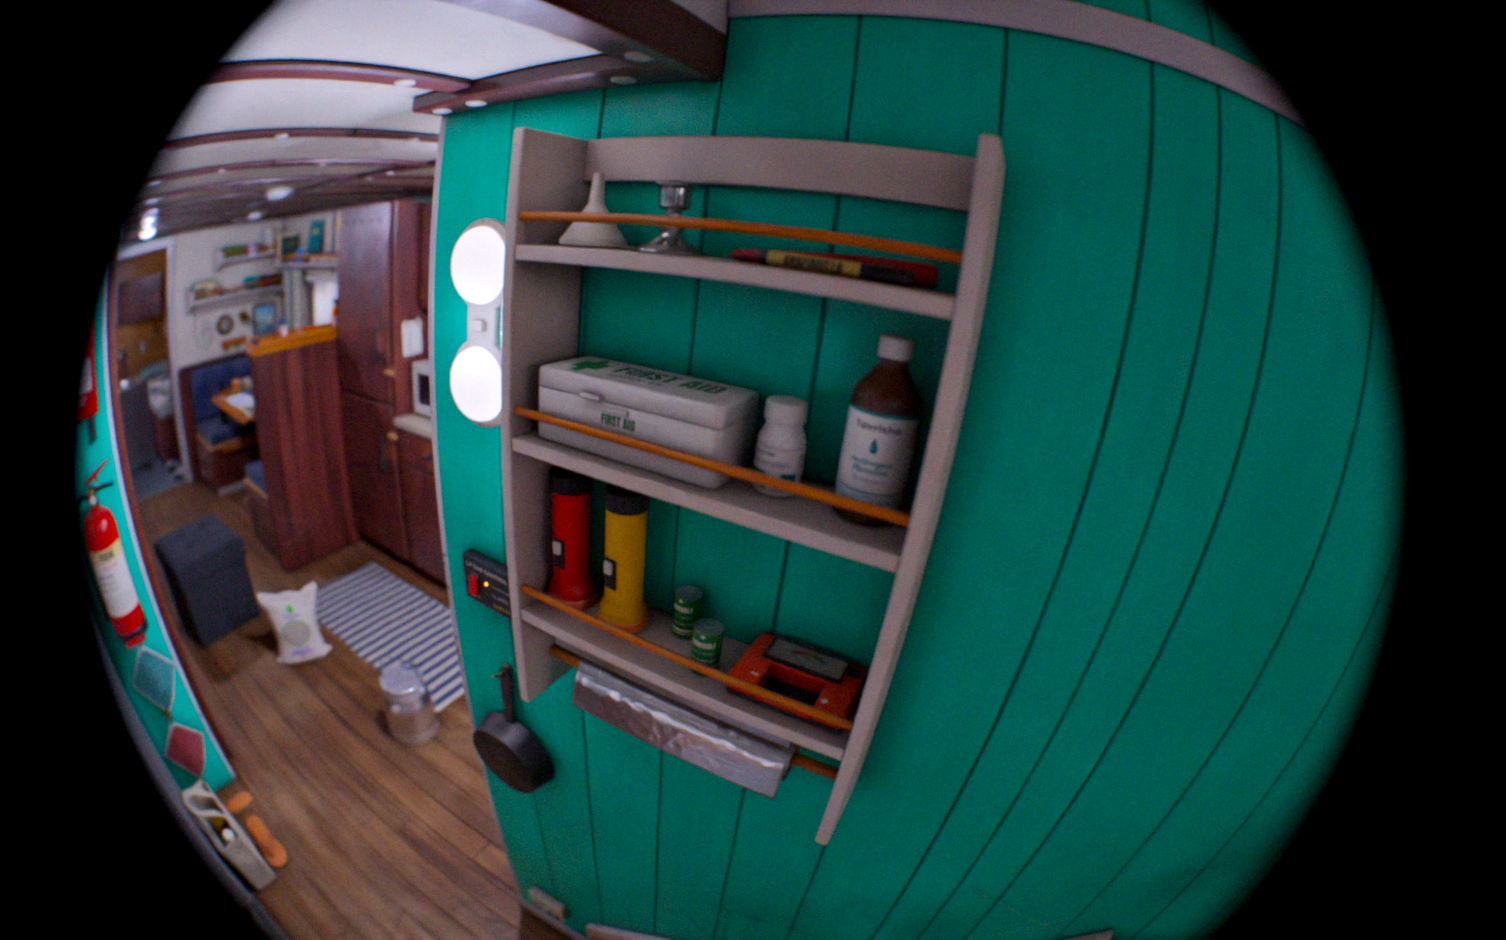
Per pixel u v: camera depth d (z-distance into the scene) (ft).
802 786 2.491
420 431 8.294
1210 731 1.609
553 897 4.181
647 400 1.867
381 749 6.082
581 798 3.333
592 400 1.964
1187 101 1.158
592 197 1.886
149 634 3.737
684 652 2.275
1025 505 1.753
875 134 1.621
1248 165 1.128
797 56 1.633
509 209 1.822
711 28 1.597
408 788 5.663
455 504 2.979
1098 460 1.614
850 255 1.600
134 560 3.559
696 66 1.609
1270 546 1.395
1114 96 1.268
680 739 2.306
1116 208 1.384
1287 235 1.130
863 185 1.643
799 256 1.564
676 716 2.321
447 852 5.015
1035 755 1.956
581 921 4.155
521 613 2.385
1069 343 1.564
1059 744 1.902
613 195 2.063
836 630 2.178
